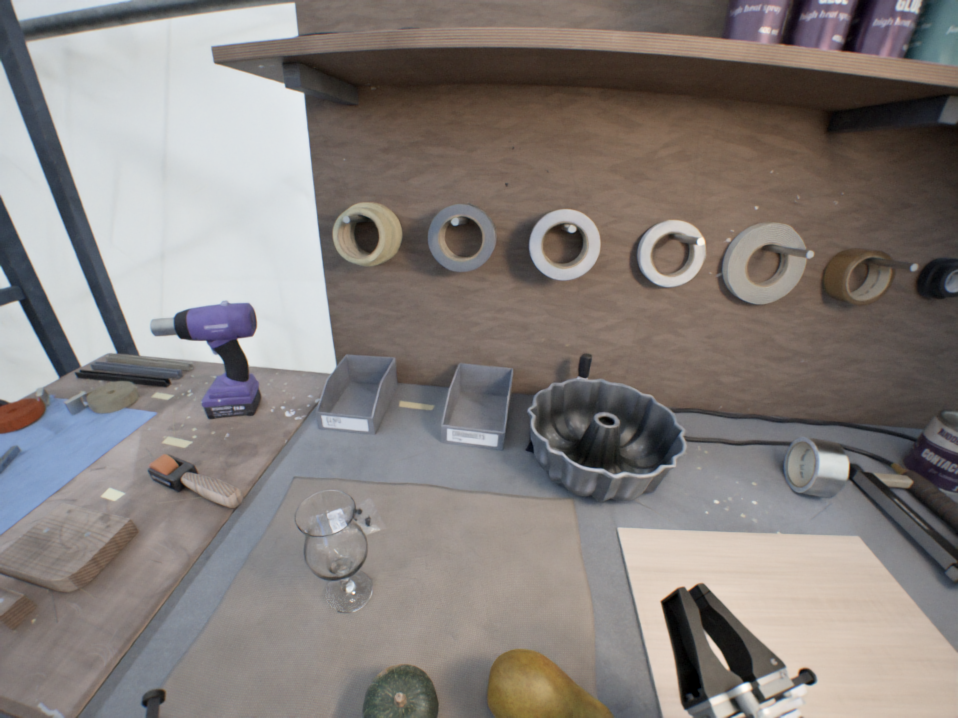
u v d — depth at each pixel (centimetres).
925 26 35.1
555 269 67.6
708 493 62.4
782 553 51.0
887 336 69.6
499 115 61.6
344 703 35.7
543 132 62.0
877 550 51.3
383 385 78.5
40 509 53.8
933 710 33.3
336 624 42.8
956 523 52.3
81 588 43.8
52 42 95.0
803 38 37.0
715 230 65.6
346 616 43.8
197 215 117.7
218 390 74.6
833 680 36.5
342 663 39.2
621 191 65.0
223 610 43.2
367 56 43.2
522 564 51.1
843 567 48.5
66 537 46.8
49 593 42.7
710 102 56.0
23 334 155.7
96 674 35.8
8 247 83.4
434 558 51.6
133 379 86.8
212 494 56.1
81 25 82.4
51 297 142.4
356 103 62.2
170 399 82.5
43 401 77.0
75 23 82.0
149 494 58.3
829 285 64.7
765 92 47.8
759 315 71.9
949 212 57.3
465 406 83.2
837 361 73.9
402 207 71.5
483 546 53.2
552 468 60.0
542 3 52.7
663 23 51.7
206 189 112.8
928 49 35.3
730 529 55.7
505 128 62.5
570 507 59.9
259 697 35.6
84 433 70.4
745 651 27.0
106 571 46.1
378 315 83.5
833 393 77.6
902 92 38.5
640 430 71.8
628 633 42.7
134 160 110.4
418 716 31.8
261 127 101.9
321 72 49.9
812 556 50.3
